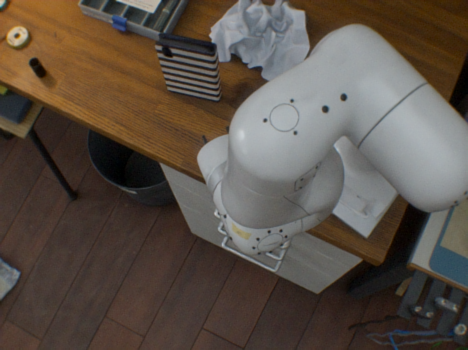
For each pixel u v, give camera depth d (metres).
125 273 1.601
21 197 1.669
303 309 1.564
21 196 1.670
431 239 0.868
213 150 0.713
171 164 0.921
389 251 1.604
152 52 0.967
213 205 1.092
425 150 0.421
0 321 1.565
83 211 1.653
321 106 0.426
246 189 0.483
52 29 0.986
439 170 0.420
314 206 0.559
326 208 0.578
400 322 1.547
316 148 0.432
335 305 1.565
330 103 0.427
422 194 0.435
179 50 0.794
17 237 1.635
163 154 0.915
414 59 0.956
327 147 0.442
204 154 0.719
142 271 1.601
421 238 0.869
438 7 0.986
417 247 0.865
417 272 0.856
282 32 0.972
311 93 0.427
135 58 0.965
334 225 0.878
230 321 1.558
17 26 0.990
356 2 0.989
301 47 0.954
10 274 1.588
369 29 0.458
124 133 0.926
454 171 0.418
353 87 0.432
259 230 0.627
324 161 0.549
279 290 1.580
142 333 1.552
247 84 0.946
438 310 1.553
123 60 0.964
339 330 1.545
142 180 1.673
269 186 0.452
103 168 1.456
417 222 1.626
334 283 1.582
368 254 0.864
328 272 1.166
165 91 0.946
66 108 0.941
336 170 0.555
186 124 0.929
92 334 1.553
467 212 0.876
